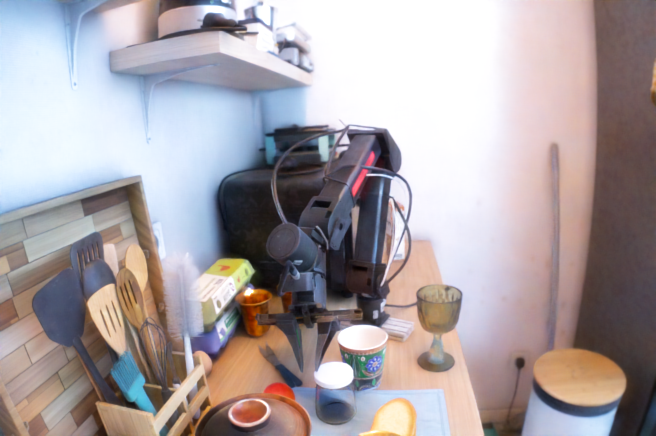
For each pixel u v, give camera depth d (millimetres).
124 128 696
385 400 658
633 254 1103
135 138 733
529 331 1575
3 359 389
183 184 927
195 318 601
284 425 506
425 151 1468
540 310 1547
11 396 387
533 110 1372
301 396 683
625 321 1133
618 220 1201
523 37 1314
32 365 432
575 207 1430
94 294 466
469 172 1462
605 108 1246
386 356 796
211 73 845
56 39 506
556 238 1383
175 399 526
